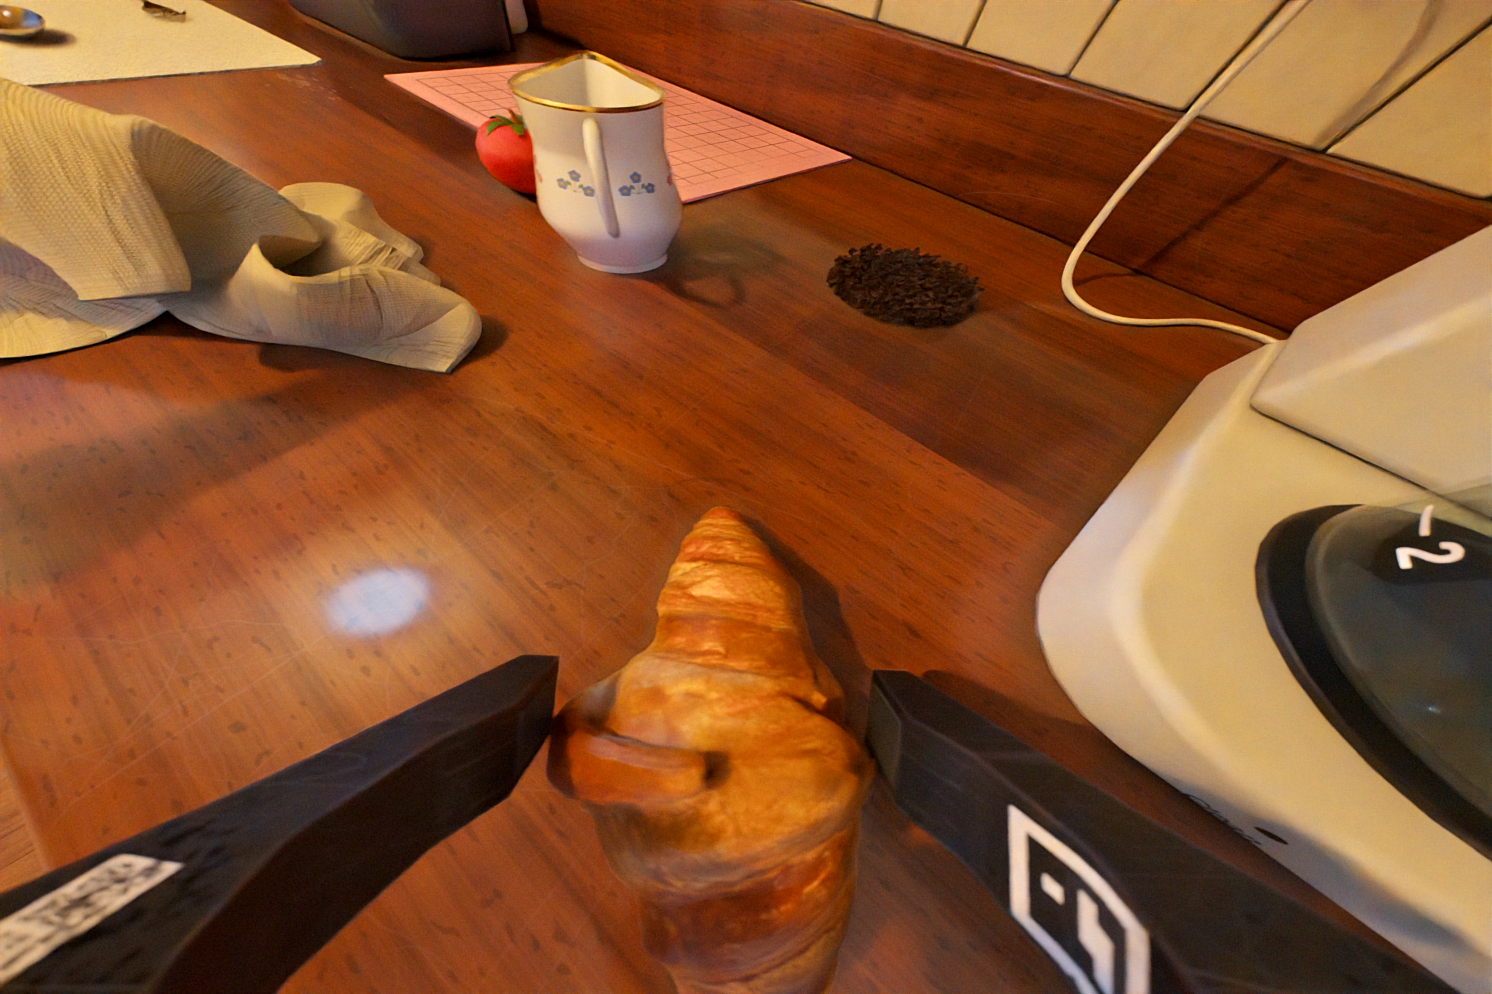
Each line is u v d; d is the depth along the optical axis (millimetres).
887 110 336
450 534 149
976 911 108
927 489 181
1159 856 55
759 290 251
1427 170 214
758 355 218
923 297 255
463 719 74
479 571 143
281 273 145
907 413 206
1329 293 258
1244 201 253
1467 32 185
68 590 128
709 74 408
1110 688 115
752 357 217
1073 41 257
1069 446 204
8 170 123
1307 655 109
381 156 296
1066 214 311
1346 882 97
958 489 183
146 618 126
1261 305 280
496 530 152
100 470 149
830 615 146
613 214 183
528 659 97
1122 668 111
